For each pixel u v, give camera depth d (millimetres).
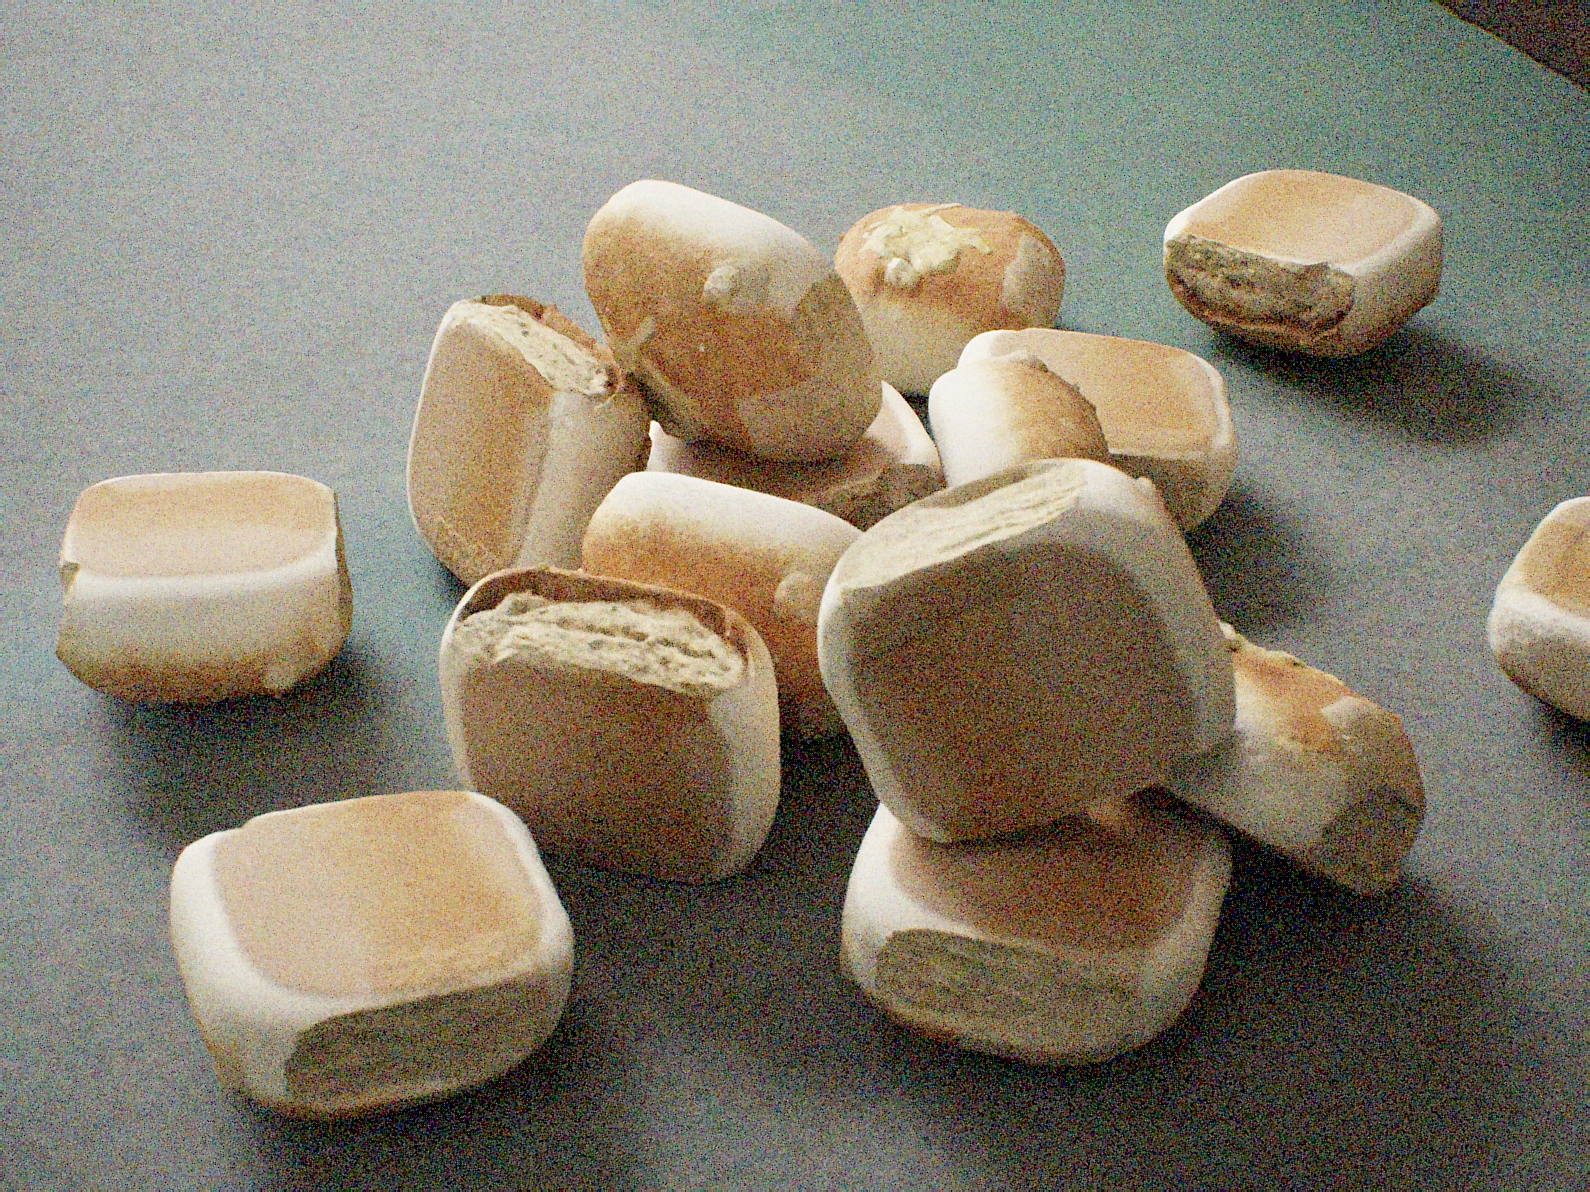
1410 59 1035
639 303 641
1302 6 1082
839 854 608
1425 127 977
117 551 627
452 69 1006
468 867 541
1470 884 602
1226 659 525
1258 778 542
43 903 588
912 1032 558
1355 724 552
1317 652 681
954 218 805
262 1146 526
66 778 627
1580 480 758
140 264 861
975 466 615
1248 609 698
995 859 544
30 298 839
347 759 635
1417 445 773
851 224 894
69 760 633
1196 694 519
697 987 569
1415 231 796
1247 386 802
